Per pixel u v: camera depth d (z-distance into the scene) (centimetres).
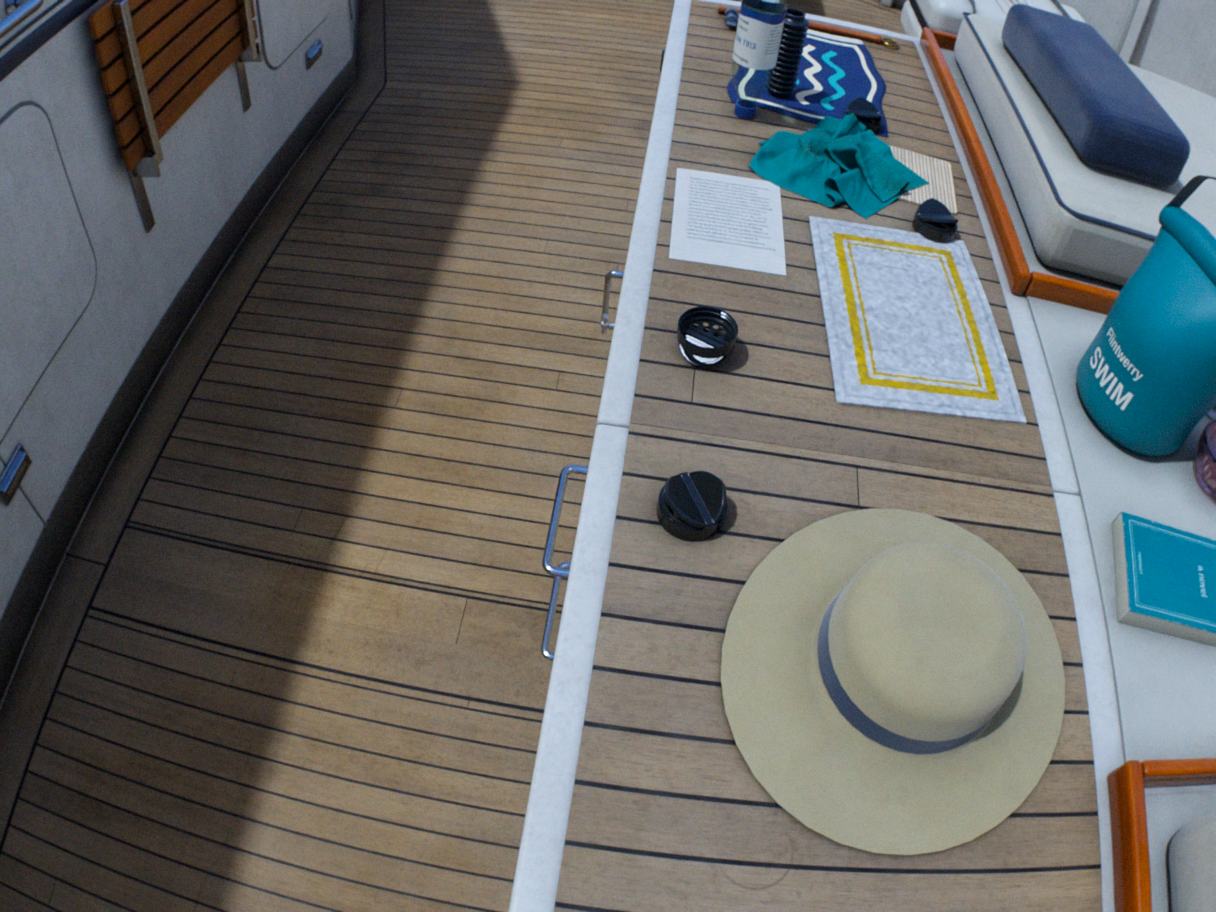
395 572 144.2
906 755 66.1
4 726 116.1
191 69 147.9
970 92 149.2
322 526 148.7
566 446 163.9
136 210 146.7
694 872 61.4
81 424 140.1
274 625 135.5
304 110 215.8
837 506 84.7
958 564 68.8
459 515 152.5
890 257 110.6
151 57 134.3
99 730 119.3
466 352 177.6
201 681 127.6
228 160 180.1
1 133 101.1
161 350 166.4
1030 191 116.1
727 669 72.4
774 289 104.8
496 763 124.5
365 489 154.4
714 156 123.2
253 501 150.7
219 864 109.0
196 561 141.5
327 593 140.3
